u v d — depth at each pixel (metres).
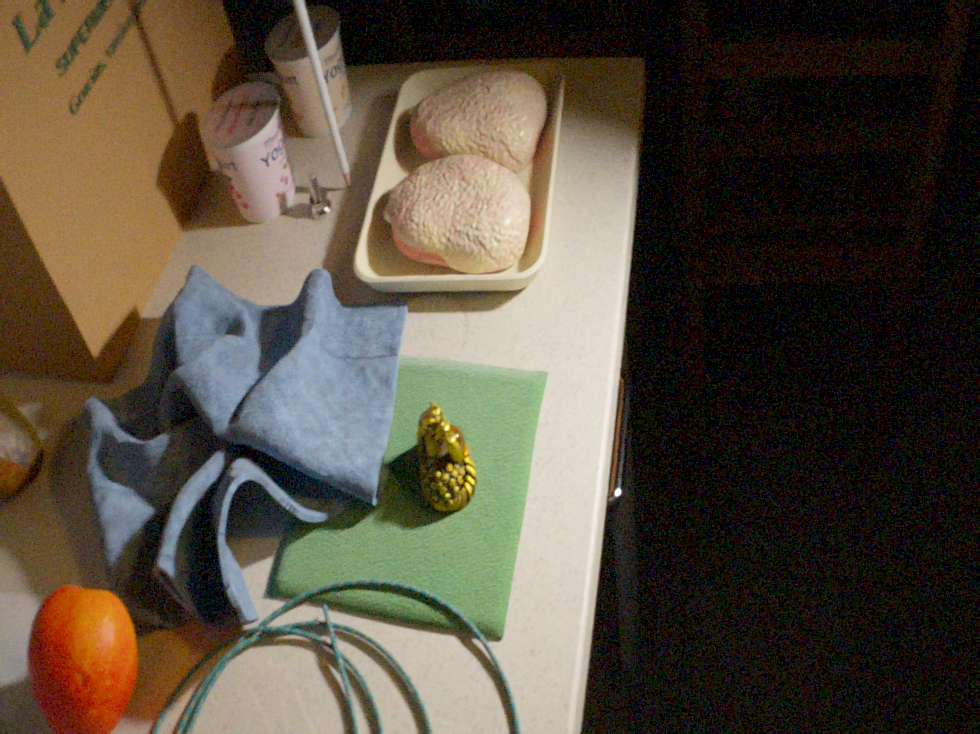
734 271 1.326
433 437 0.557
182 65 0.741
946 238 1.810
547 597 0.524
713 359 1.746
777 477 1.584
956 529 1.462
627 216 0.680
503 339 0.634
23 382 0.698
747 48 1.049
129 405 0.655
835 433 1.610
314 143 0.792
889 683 1.347
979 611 1.375
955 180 1.894
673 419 1.688
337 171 0.765
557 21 1.634
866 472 1.538
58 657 0.470
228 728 0.510
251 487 0.602
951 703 1.306
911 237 1.227
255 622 0.546
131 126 0.680
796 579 1.474
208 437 0.597
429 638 0.523
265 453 0.609
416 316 0.659
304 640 0.534
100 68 0.634
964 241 1.797
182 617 0.549
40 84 0.571
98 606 0.490
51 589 0.582
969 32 2.170
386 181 0.725
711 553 1.529
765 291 1.814
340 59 0.769
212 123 0.707
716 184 1.341
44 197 0.589
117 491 0.585
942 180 1.900
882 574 1.448
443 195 0.663
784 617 1.443
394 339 0.644
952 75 1.023
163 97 0.718
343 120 0.796
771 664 1.405
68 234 0.617
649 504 1.601
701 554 1.531
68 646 0.472
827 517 1.524
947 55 1.004
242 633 0.535
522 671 0.502
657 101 1.801
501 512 0.557
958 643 1.355
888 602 1.419
